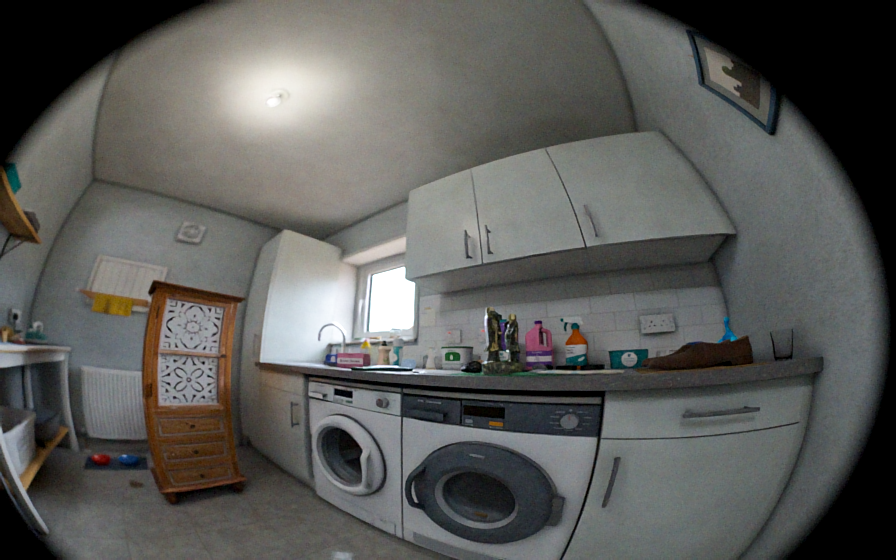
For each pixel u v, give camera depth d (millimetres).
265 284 1741
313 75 579
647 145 601
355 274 2317
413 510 751
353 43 399
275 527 719
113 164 657
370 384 966
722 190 404
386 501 827
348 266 2257
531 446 594
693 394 371
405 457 815
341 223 2190
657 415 412
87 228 783
